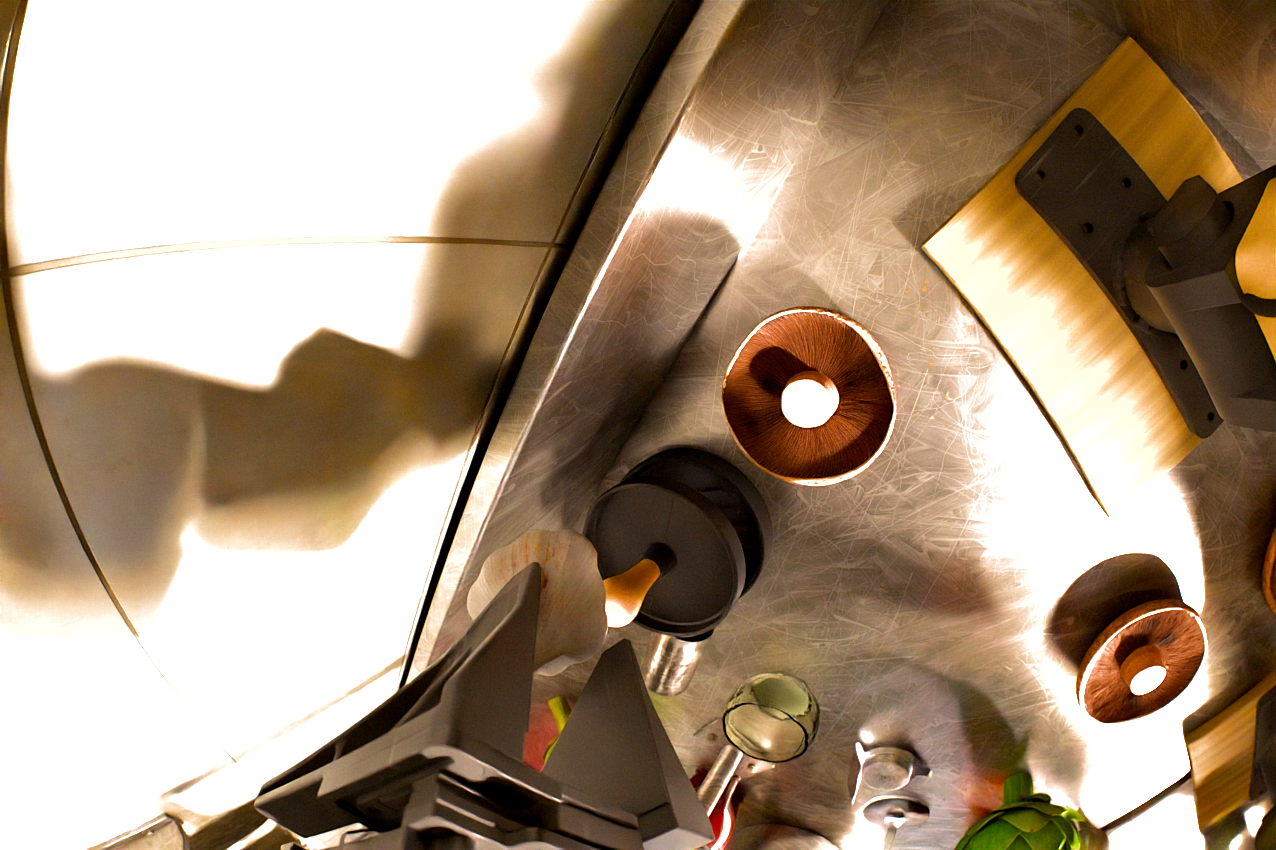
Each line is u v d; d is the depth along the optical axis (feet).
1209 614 0.534
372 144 0.376
